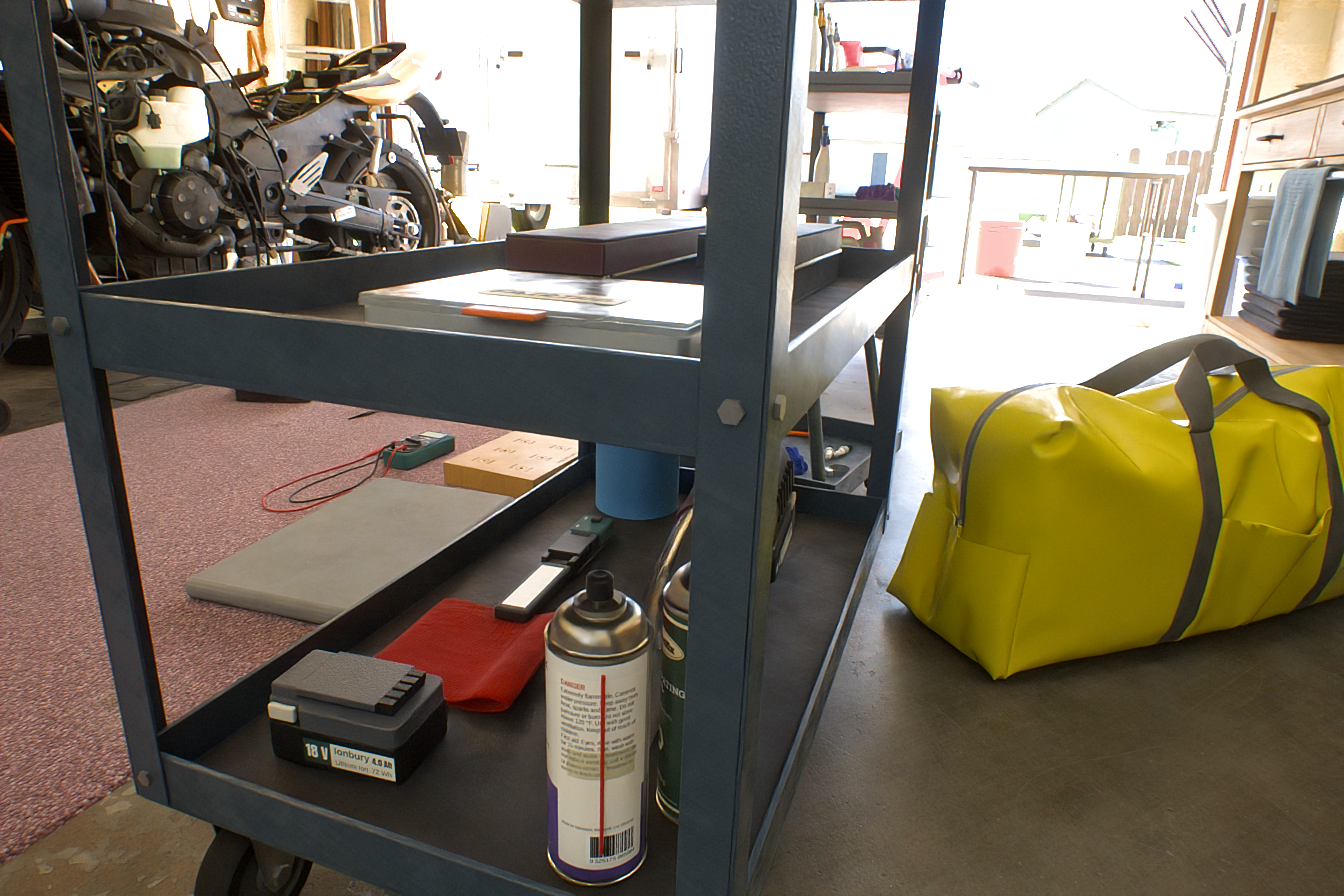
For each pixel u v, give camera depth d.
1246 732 0.949
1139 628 1.051
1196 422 1.035
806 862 0.747
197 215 2.092
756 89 0.329
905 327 1.069
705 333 0.363
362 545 1.258
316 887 0.700
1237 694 1.022
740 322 0.357
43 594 1.138
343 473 1.633
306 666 0.665
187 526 1.370
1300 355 2.045
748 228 0.345
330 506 1.396
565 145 6.279
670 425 0.384
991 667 1.020
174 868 0.712
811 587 0.961
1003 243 5.691
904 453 1.901
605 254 0.655
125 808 0.775
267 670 0.708
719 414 0.368
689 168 6.500
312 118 2.523
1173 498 0.998
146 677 0.571
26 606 1.106
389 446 1.661
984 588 1.015
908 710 0.971
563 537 1.008
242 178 2.357
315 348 0.442
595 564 0.997
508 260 0.678
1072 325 3.815
